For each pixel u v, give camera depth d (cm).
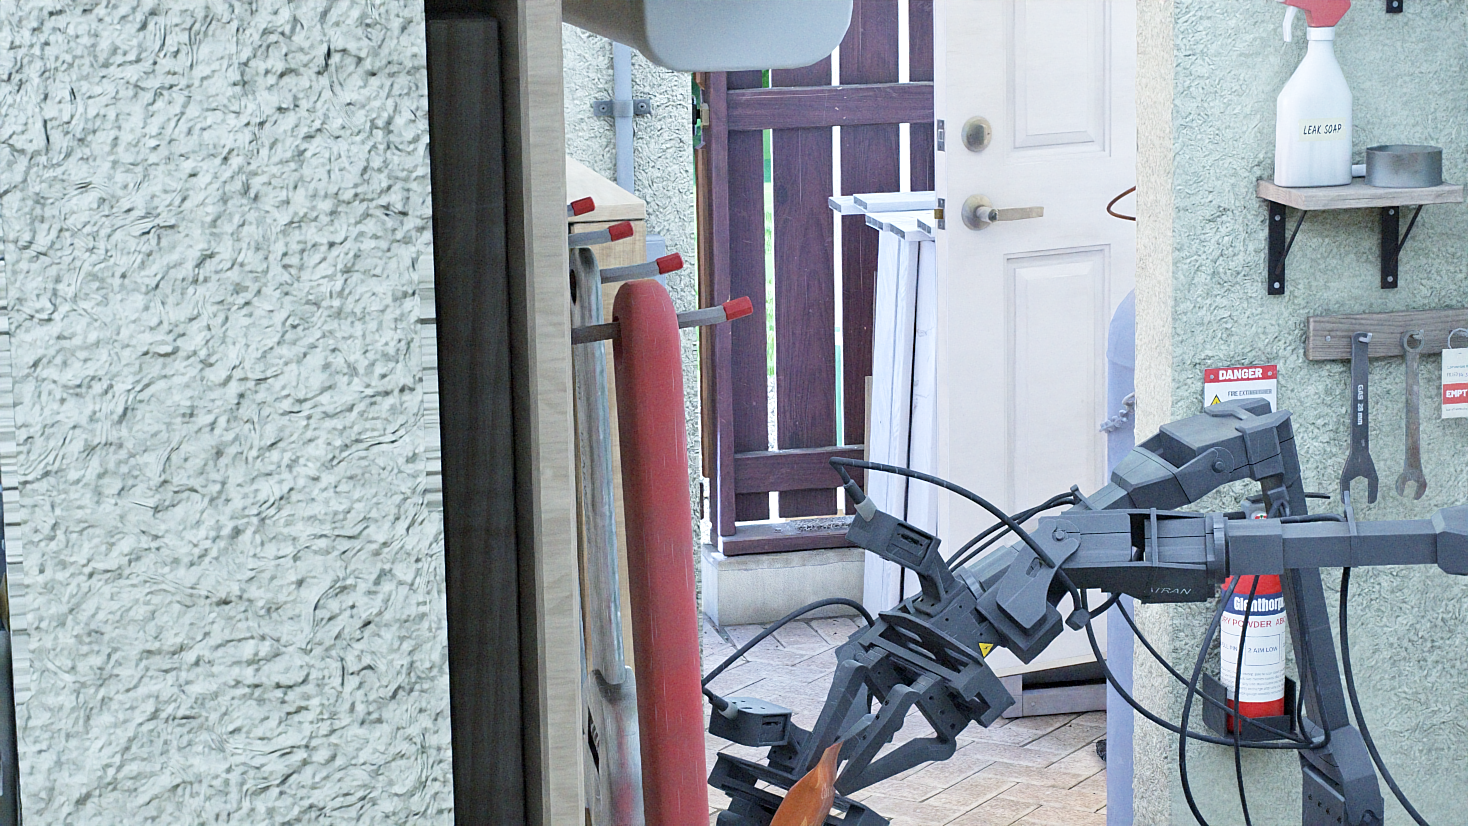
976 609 209.0
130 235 84.4
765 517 745.3
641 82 351.2
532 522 91.3
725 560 729.8
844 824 237.9
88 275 84.4
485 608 94.1
